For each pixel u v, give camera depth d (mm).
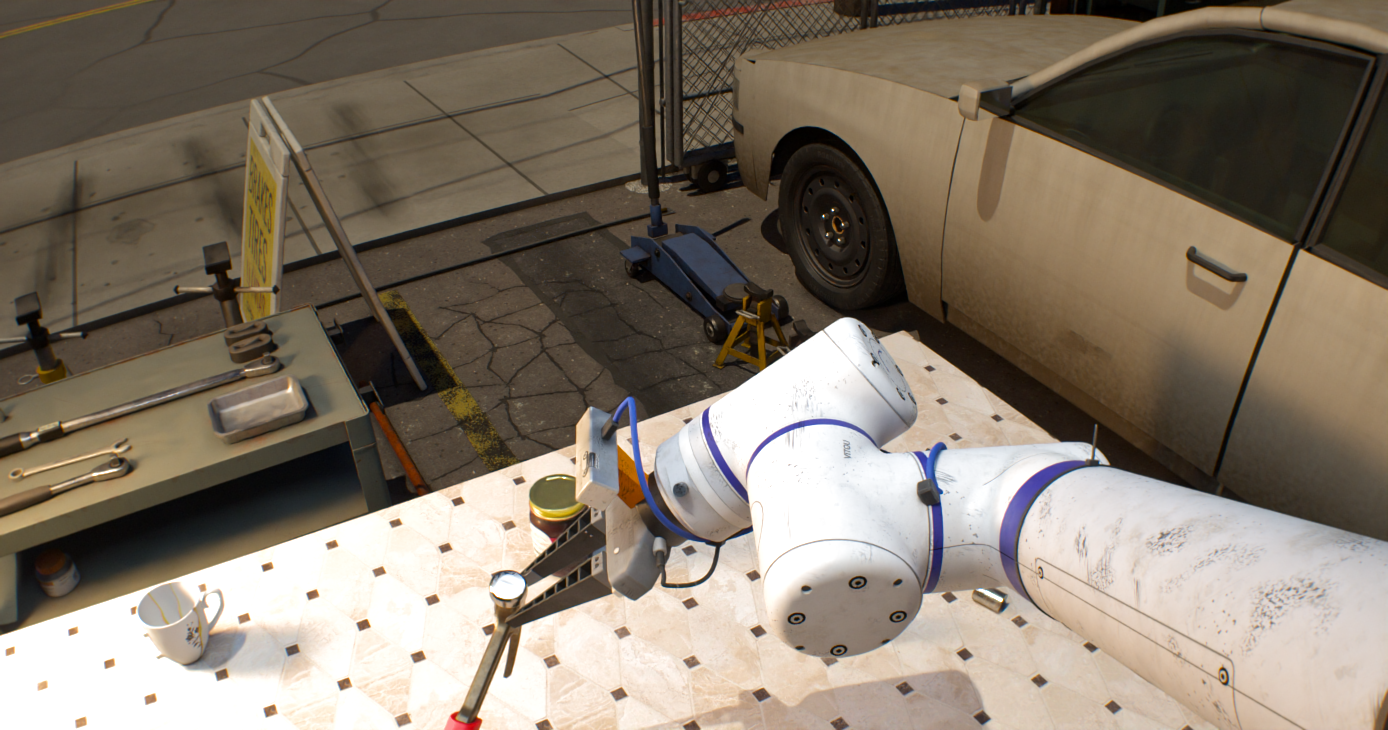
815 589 582
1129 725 1069
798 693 1132
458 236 4042
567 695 1128
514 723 1091
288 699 1103
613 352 3294
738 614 1239
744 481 726
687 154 4333
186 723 1060
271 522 1726
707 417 761
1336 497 1954
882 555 582
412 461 2804
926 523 620
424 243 3991
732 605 1253
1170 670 379
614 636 1207
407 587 1271
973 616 1228
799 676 1153
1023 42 3239
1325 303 1881
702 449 747
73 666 1116
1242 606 334
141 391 1715
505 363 3238
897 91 2880
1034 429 1562
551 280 3714
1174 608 378
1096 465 558
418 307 3549
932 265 2978
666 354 3283
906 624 610
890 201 3034
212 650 1160
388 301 3588
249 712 1082
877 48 3304
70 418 1639
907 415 714
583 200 4333
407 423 2957
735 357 3268
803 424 683
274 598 1243
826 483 631
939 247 2908
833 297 3484
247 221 3004
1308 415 1967
